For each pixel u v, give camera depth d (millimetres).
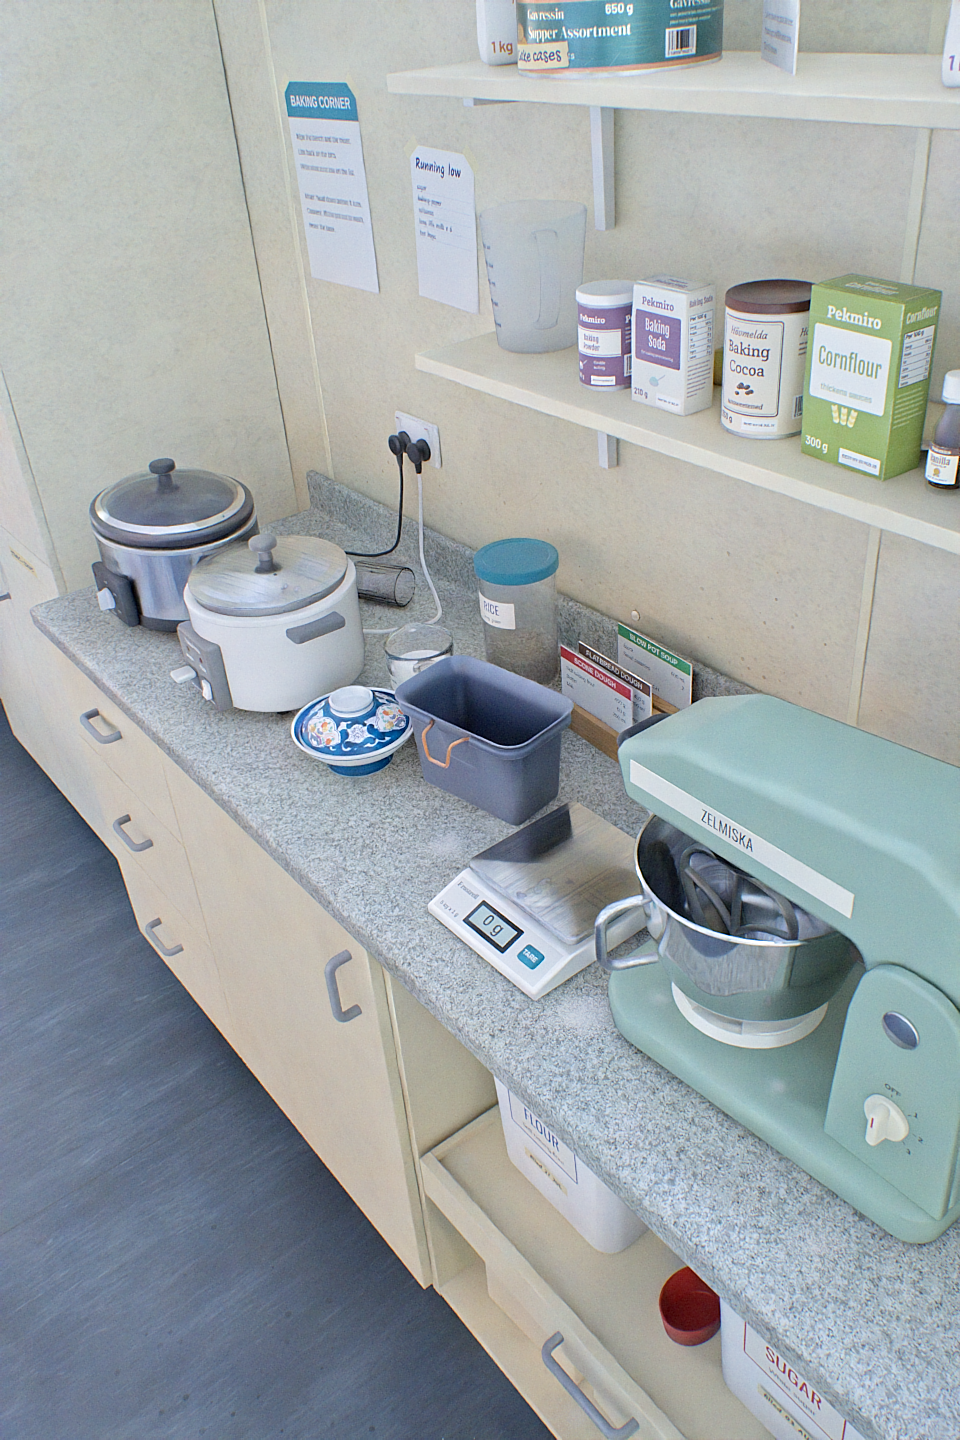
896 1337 904
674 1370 1346
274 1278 1947
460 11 1492
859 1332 910
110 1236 2034
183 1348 1861
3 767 3267
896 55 1050
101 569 1912
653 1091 1111
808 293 1071
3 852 2949
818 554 1370
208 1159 2150
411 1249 1752
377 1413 1756
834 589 1371
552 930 1232
